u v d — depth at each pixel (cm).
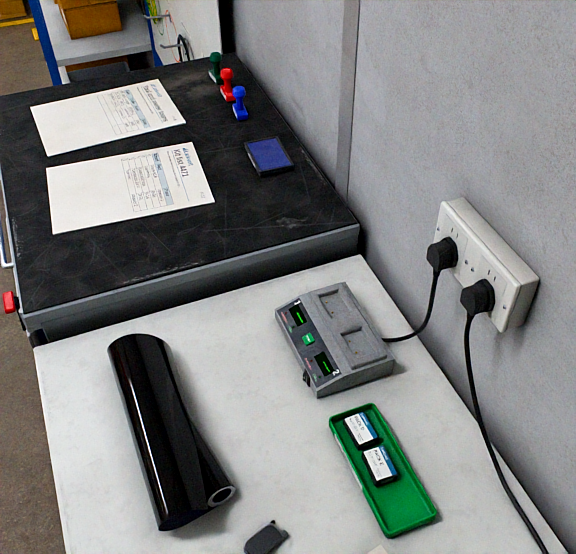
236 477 92.7
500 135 78.8
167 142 140.3
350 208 130.0
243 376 104.9
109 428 98.3
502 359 92.1
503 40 73.6
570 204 70.6
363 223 125.8
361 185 121.8
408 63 94.2
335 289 111.7
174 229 120.6
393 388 103.1
